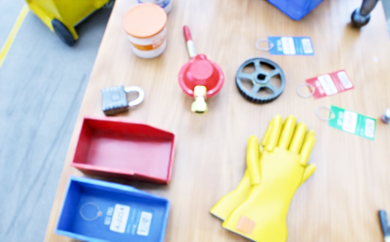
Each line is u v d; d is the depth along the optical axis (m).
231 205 0.602
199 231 0.598
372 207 0.613
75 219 0.602
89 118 0.621
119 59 0.770
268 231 0.559
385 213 0.587
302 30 0.810
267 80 0.716
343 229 0.595
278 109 0.710
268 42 0.790
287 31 0.808
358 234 0.590
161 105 0.715
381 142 0.674
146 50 0.738
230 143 0.676
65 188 0.632
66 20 1.639
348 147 0.670
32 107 1.676
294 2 0.777
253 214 0.576
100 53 0.778
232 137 0.681
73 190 0.583
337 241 0.585
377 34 0.809
